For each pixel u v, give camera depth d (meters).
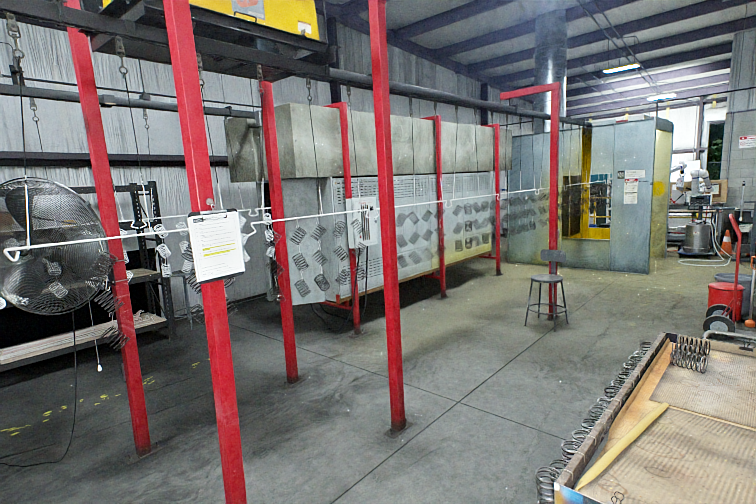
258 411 3.514
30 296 2.418
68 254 2.356
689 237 8.411
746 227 9.505
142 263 5.523
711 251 8.418
